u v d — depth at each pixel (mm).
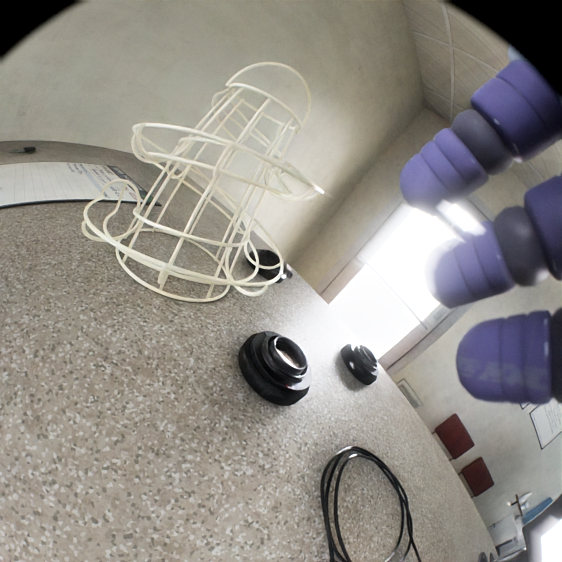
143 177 395
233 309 246
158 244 246
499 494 1095
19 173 149
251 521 110
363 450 209
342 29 294
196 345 180
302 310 358
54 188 184
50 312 113
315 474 160
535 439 894
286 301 344
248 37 302
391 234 1505
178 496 99
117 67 226
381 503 173
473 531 228
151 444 110
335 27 285
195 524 93
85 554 51
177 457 114
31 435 69
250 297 286
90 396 104
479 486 1197
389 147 1273
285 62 450
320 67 507
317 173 1188
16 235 116
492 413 1201
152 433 115
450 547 169
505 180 769
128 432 106
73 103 242
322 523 130
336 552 114
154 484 96
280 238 1575
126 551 64
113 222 221
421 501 208
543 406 856
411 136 1126
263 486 131
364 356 315
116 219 229
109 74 233
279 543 106
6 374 73
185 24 180
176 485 103
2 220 108
